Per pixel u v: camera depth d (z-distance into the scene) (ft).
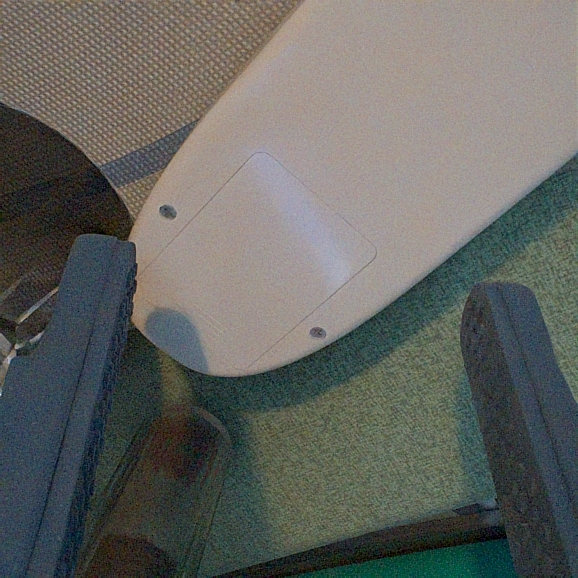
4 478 0.352
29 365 0.405
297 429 0.810
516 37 0.492
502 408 0.467
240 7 0.587
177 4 0.594
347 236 0.584
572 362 0.706
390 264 0.591
